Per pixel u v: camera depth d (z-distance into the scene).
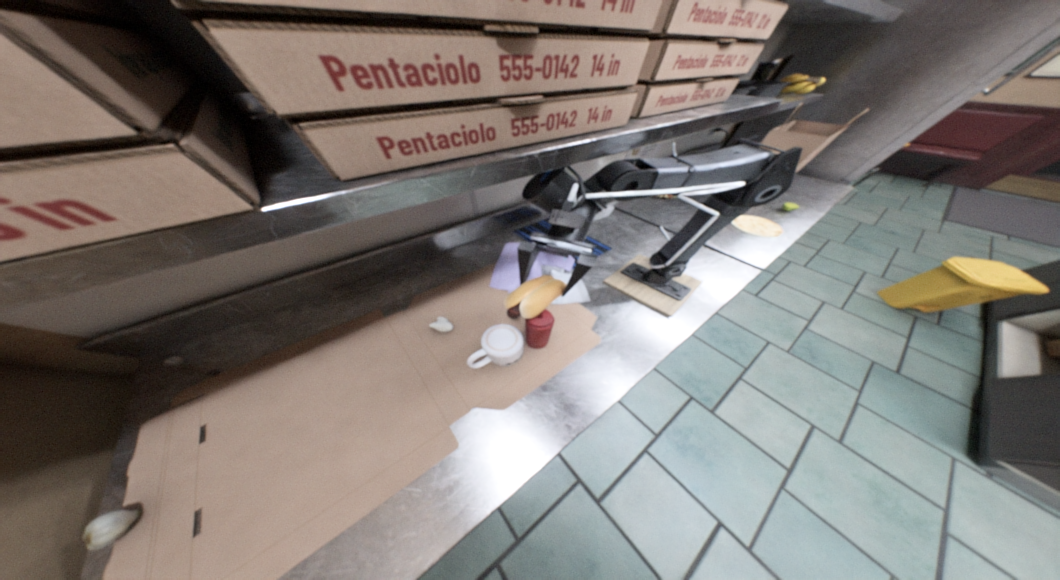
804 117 1.269
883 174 3.478
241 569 0.319
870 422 1.148
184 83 0.224
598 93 0.269
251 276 0.573
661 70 0.316
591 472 1.005
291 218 0.170
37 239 0.114
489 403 0.471
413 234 0.746
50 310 0.427
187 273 0.498
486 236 0.893
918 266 1.987
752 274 0.752
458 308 0.642
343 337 0.575
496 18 0.169
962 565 0.830
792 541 0.867
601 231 0.923
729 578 0.806
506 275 0.730
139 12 0.284
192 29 0.309
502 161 0.234
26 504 0.373
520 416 0.457
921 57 0.964
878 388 1.264
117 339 0.485
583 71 0.236
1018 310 1.431
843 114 1.176
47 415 0.445
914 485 0.982
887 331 1.523
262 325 0.601
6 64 0.085
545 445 0.424
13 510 0.361
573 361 0.536
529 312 0.342
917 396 1.236
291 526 0.348
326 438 0.427
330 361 0.531
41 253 0.120
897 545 0.862
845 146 1.228
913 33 0.948
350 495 0.373
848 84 1.118
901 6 0.935
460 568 0.817
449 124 0.198
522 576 0.806
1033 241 2.258
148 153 0.115
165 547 0.333
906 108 1.049
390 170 0.199
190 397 0.475
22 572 0.338
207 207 0.139
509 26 0.170
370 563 0.326
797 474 1.005
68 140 0.102
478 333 0.586
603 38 0.225
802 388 1.261
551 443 0.426
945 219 2.544
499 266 0.754
